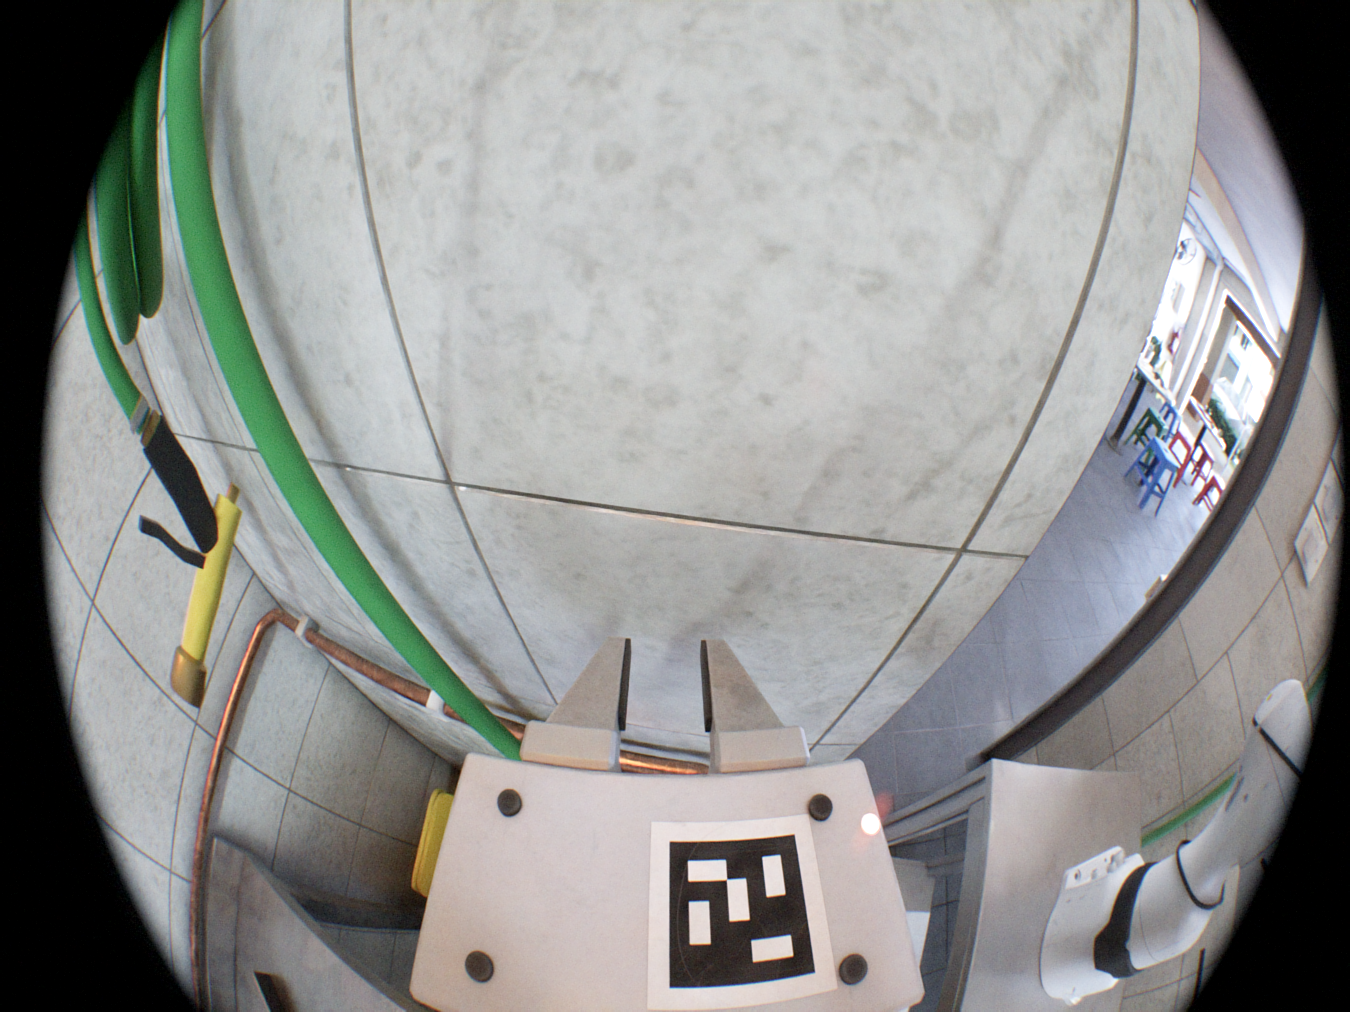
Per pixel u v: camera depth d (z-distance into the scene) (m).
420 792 0.658
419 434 0.126
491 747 0.468
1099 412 0.085
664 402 0.109
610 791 0.086
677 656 0.200
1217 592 0.286
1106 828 0.260
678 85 0.062
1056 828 0.290
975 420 0.098
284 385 0.117
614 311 0.094
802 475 0.119
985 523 0.121
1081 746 0.642
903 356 0.091
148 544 0.127
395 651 0.294
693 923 0.062
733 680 0.131
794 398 0.104
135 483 0.107
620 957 0.055
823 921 0.061
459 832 0.070
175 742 0.122
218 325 0.061
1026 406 0.092
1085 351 0.076
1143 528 1.796
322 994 0.122
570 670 0.232
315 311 0.095
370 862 0.453
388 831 0.528
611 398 0.110
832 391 0.101
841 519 0.128
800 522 0.131
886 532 0.130
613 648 0.141
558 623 0.195
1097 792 0.298
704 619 0.174
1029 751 0.853
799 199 0.074
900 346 0.090
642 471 0.126
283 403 0.123
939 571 0.140
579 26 0.054
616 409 0.112
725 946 0.058
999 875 0.278
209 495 0.215
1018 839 0.298
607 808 0.082
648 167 0.073
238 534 0.247
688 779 0.090
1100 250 0.059
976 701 1.230
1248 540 0.202
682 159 0.071
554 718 0.112
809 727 0.252
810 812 0.082
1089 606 1.443
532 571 0.169
